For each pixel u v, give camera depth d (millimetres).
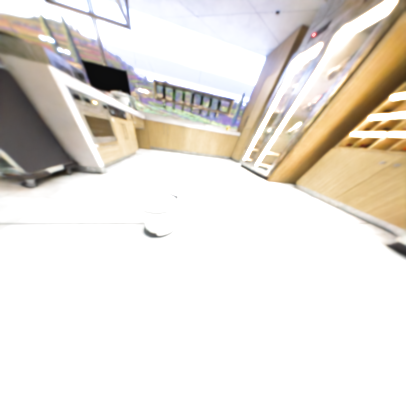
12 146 681
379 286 546
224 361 298
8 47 674
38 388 236
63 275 409
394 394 291
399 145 989
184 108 2788
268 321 379
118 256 495
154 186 1155
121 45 2024
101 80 2162
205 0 1514
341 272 584
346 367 318
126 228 635
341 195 1274
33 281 383
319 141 1457
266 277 506
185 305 384
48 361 264
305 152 1559
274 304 423
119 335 310
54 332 300
